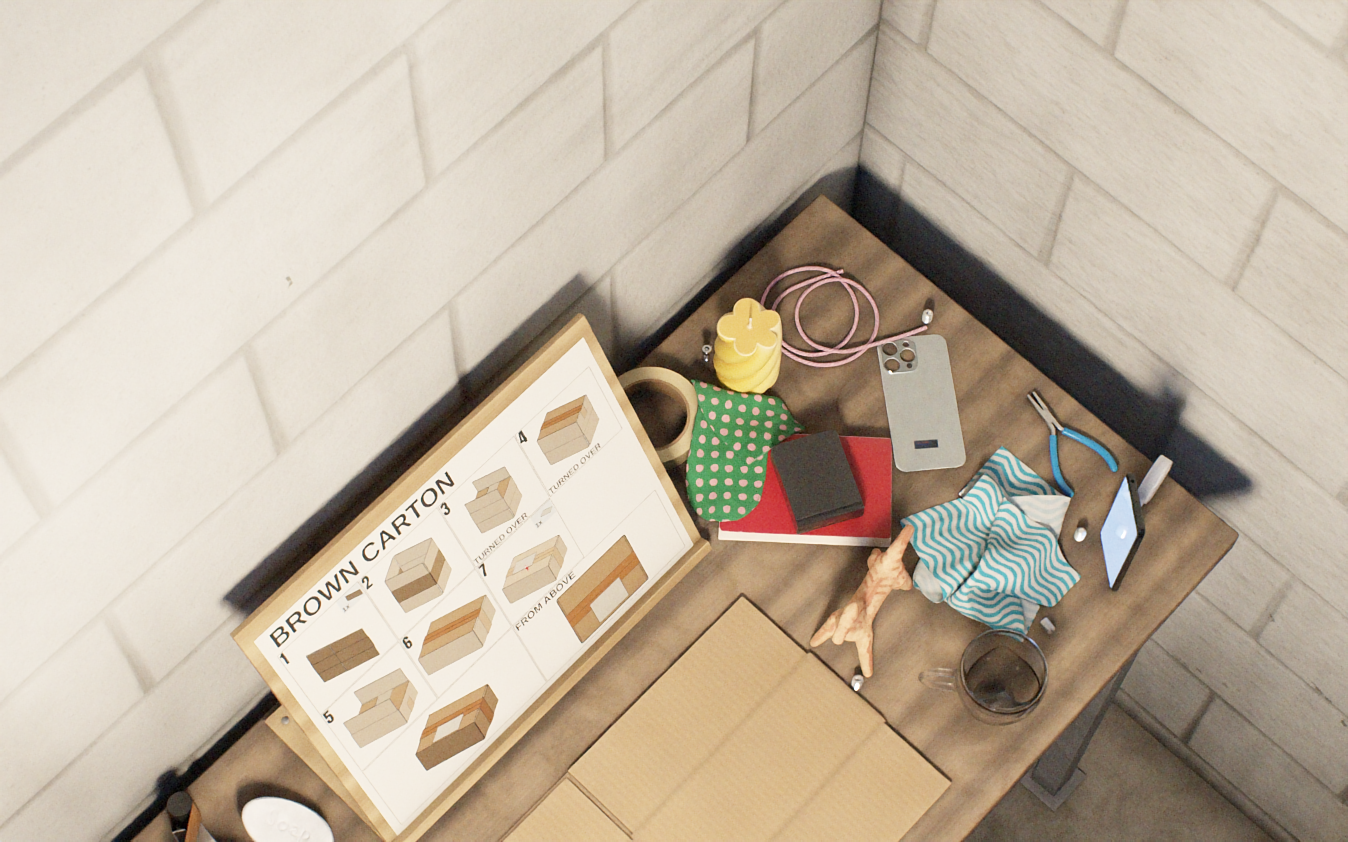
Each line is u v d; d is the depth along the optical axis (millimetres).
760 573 2441
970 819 2333
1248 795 3176
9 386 1641
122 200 1595
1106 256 2485
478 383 2293
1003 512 2441
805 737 2360
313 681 2174
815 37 2374
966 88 2465
